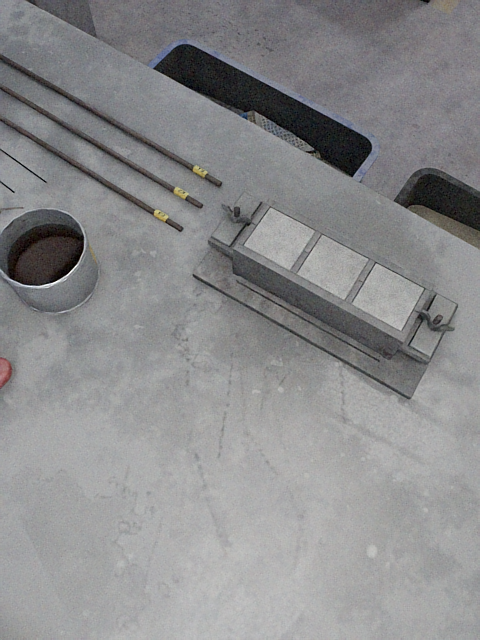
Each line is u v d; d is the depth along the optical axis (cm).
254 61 176.8
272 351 56.0
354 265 53.1
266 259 53.2
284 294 55.6
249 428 53.1
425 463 52.1
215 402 54.0
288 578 48.3
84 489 50.8
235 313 57.4
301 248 53.7
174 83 68.7
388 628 46.9
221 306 57.7
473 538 49.7
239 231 55.0
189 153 64.8
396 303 51.7
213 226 61.2
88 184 63.0
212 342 56.2
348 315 51.9
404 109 170.5
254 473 51.6
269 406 53.9
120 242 60.3
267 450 52.4
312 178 63.7
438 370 55.5
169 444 52.4
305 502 50.7
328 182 63.6
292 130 127.4
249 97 127.4
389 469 51.9
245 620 47.0
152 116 66.7
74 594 47.5
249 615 47.2
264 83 121.5
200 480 51.3
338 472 51.7
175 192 62.2
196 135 65.8
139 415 53.4
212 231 61.0
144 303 57.7
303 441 52.7
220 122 66.5
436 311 52.2
